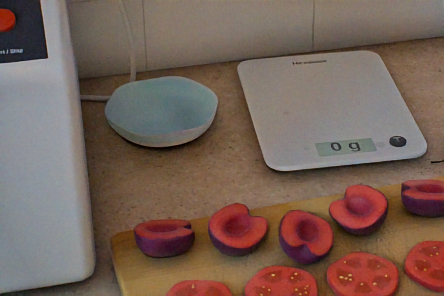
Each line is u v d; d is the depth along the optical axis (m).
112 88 1.263
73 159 0.892
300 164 1.111
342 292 0.935
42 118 0.866
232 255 0.984
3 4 0.867
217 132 1.190
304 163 1.113
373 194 1.015
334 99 1.218
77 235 0.925
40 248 0.922
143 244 0.958
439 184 1.043
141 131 1.172
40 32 0.861
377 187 1.074
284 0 1.295
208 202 1.085
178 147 1.165
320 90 1.233
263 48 1.321
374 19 1.341
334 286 0.942
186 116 1.198
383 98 1.221
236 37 1.304
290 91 1.230
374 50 1.349
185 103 1.215
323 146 1.139
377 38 1.357
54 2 0.877
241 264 0.974
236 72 1.299
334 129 1.167
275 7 1.296
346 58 1.295
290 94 1.225
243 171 1.130
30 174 0.886
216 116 1.217
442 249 0.985
